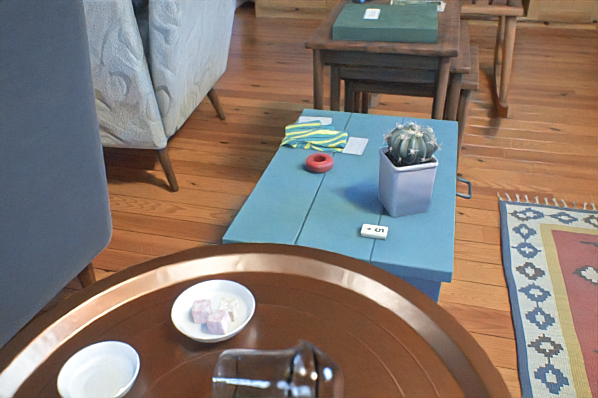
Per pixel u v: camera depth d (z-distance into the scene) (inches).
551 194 64.70
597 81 95.92
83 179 41.15
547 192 65.10
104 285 29.78
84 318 28.53
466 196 39.70
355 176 41.40
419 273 32.38
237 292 29.35
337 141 45.49
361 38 49.97
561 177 68.01
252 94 94.49
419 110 86.88
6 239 34.92
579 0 120.72
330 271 30.97
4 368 25.07
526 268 53.03
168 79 57.83
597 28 122.51
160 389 24.96
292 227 35.88
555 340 45.10
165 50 55.63
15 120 33.12
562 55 108.56
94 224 44.14
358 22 50.76
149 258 56.05
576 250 55.24
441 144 45.63
